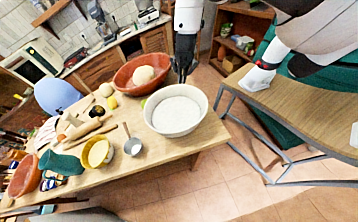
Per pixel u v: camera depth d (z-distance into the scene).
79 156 0.509
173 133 0.298
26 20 0.995
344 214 0.666
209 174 1.084
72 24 1.077
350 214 0.661
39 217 0.623
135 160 0.410
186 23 0.218
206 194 1.024
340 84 0.465
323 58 0.212
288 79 0.504
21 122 1.664
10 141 1.928
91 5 0.820
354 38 0.165
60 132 0.663
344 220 0.656
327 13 0.149
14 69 1.010
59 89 0.800
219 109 1.332
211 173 1.082
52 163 0.326
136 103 0.536
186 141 0.383
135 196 1.203
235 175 1.013
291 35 0.172
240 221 0.860
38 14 0.979
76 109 0.712
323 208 0.701
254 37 0.987
